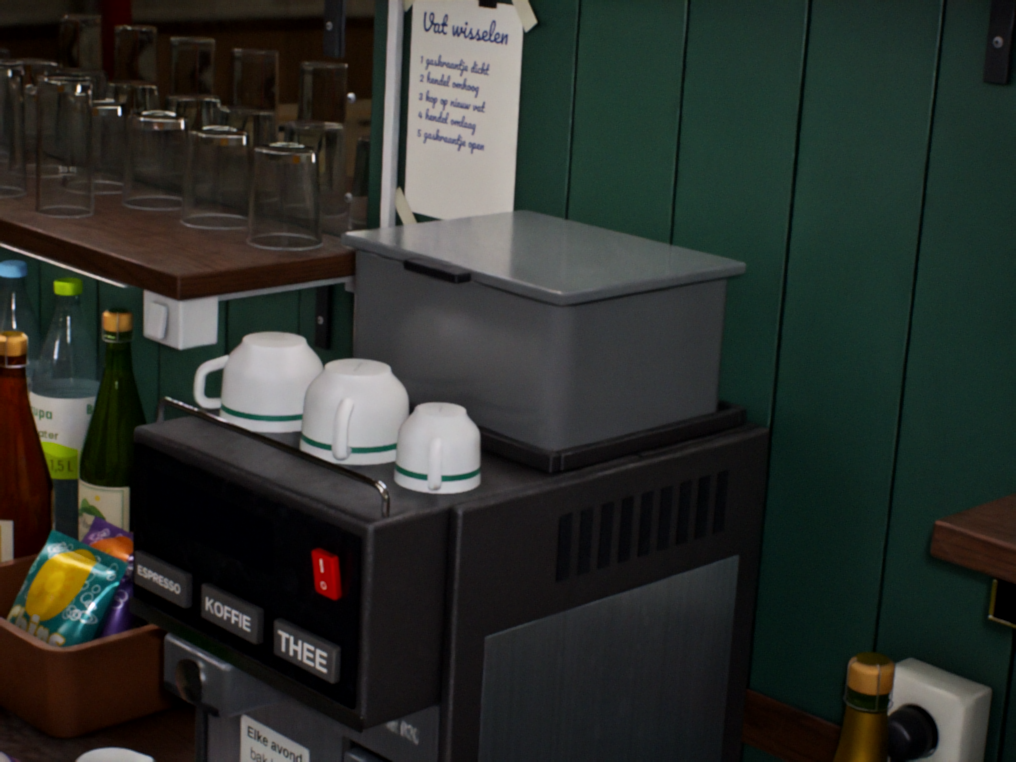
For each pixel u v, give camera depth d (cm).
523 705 149.2
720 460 159.5
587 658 153.2
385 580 138.3
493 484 145.9
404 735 148.0
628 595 154.9
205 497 148.5
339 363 151.6
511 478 147.4
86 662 193.7
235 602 146.6
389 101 198.2
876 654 142.7
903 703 160.6
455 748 145.3
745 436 161.3
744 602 166.1
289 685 145.0
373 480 138.1
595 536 150.9
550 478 148.1
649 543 155.4
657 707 160.8
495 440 152.5
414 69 196.2
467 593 142.5
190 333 190.4
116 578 199.5
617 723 157.6
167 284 188.8
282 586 143.5
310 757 157.6
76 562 202.2
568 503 147.9
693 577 160.2
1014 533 129.9
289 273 196.5
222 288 191.2
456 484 143.6
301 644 141.7
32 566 205.2
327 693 141.6
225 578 148.3
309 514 140.7
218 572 148.8
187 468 149.7
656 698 160.4
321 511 139.7
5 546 216.4
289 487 142.8
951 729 157.6
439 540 141.1
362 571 137.5
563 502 147.5
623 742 158.7
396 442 149.9
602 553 151.8
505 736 148.6
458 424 143.6
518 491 144.7
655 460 154.0
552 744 152.6
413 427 143.7
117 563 200.6
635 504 153.4
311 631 141.8
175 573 151.6
